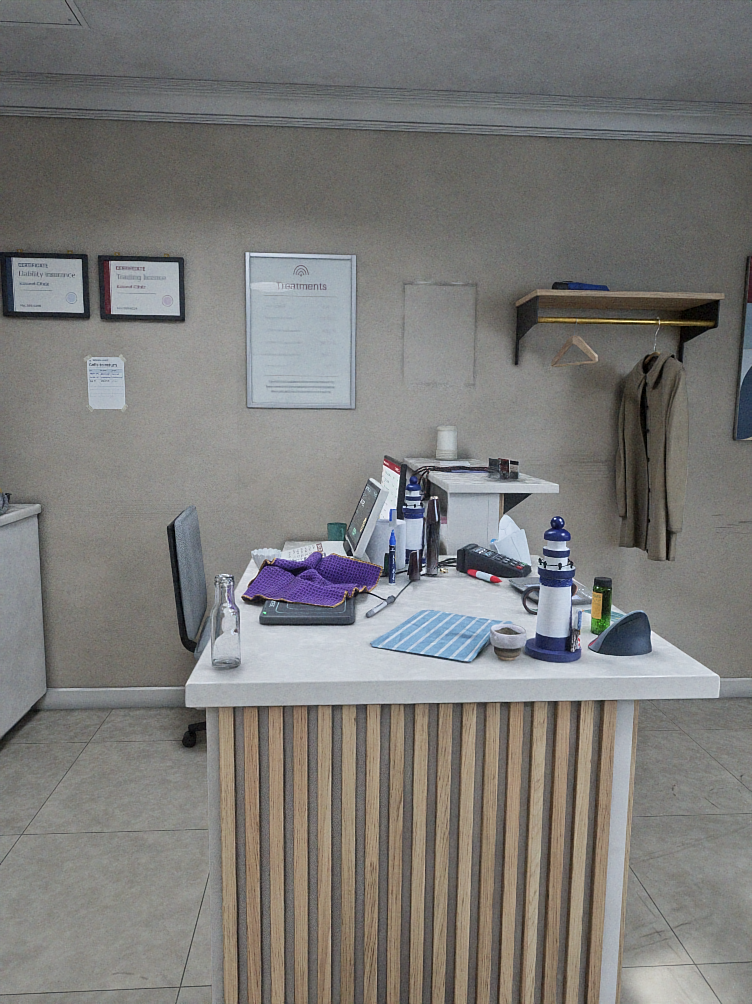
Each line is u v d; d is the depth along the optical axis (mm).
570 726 1059
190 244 2795
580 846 1071
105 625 2977
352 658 1090
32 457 2864
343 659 1085
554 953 1092
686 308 2900
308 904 1069
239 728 1025
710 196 2908
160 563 2957
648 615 3136
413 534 1793
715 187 2904
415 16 2195
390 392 2926
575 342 2668
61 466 2876
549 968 1095
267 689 994
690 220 2915
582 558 3080
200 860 1994
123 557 2943
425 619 1288
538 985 1115
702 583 3133
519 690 1020
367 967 1074
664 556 2603
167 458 2901
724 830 2168
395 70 2540
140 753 2616
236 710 1021
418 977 1082
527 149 2833
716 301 2698
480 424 2970
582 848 1072
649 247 2919
